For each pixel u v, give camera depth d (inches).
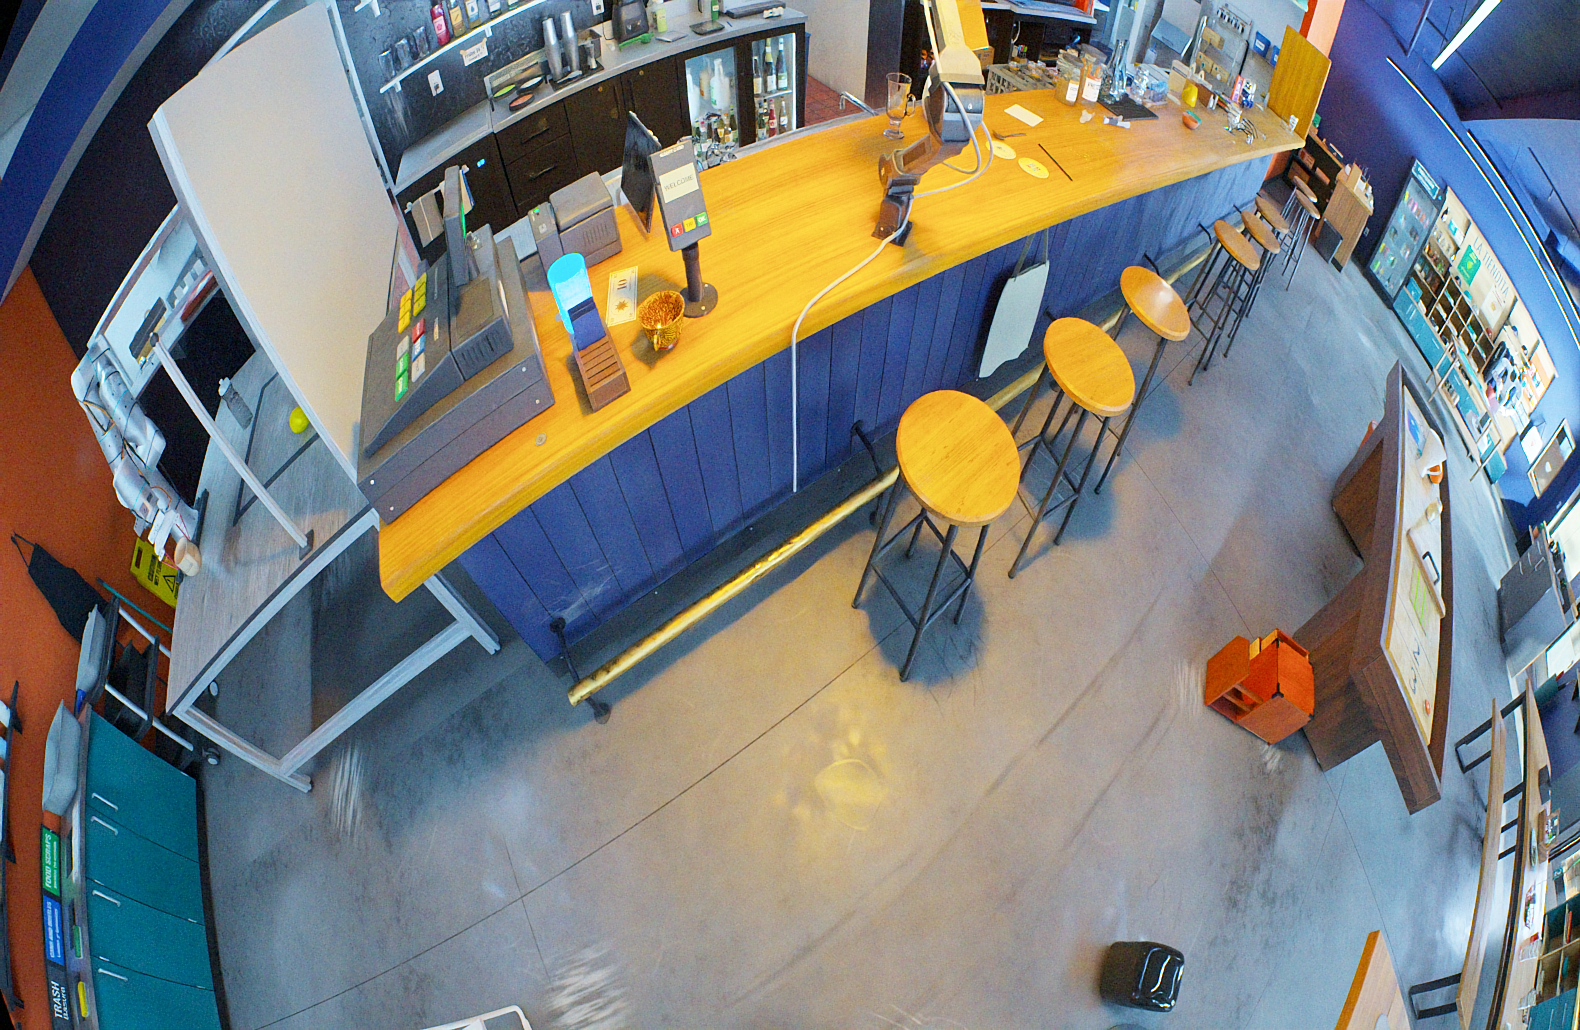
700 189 32.61
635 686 67.88
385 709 63.48
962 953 52.48
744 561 76.60
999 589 74.51
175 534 33.96
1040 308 86.17
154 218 35.19
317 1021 37.90
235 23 32.59
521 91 81.55
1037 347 95.76
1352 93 127.68
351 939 46.15
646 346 36.17
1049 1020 47.32
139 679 34.53
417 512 29.83
